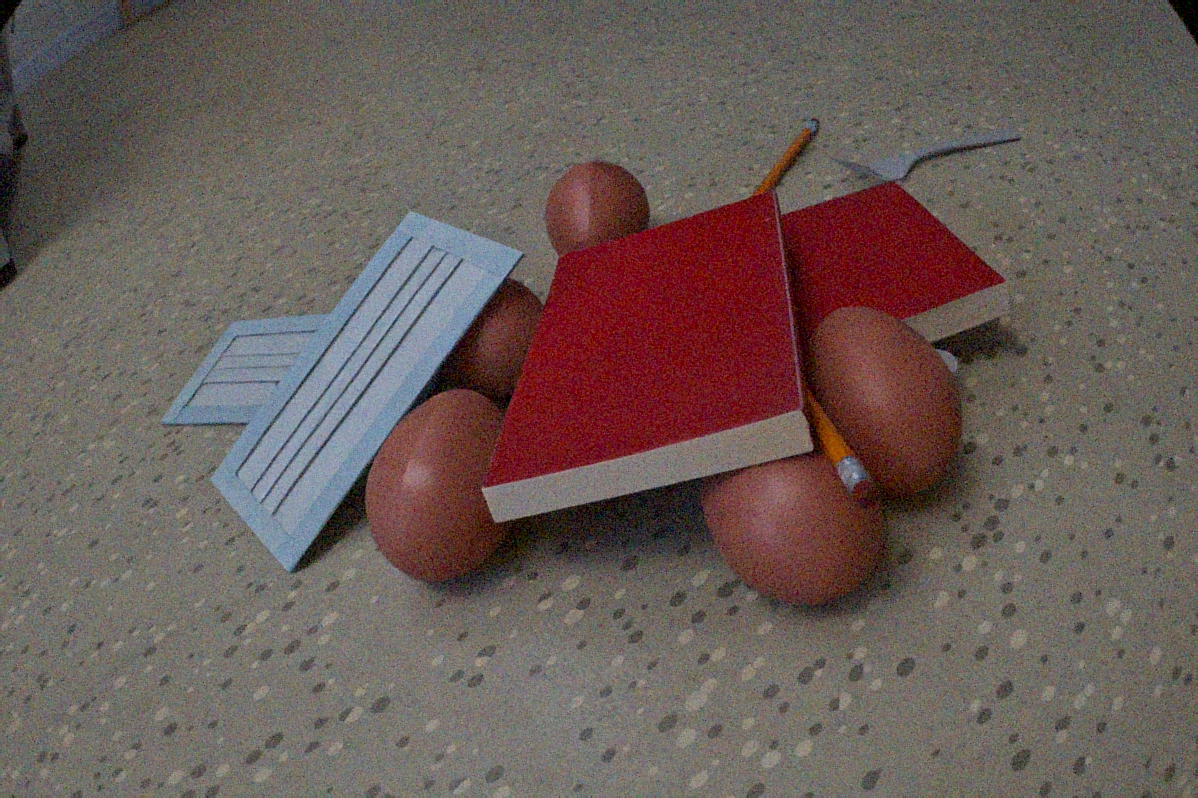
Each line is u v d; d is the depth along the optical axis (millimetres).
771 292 336
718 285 358
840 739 266
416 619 339
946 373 309
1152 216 453
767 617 309
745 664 296
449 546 319
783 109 641
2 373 597
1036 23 749
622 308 376
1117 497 310
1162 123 551
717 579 326
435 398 346
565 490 303
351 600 352
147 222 752
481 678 312
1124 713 242
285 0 1614
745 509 285
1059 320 398
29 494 458
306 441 407
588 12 961
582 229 460
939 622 291
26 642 363
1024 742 247
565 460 302
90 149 1087
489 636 326
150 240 713
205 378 502
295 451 404
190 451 454
